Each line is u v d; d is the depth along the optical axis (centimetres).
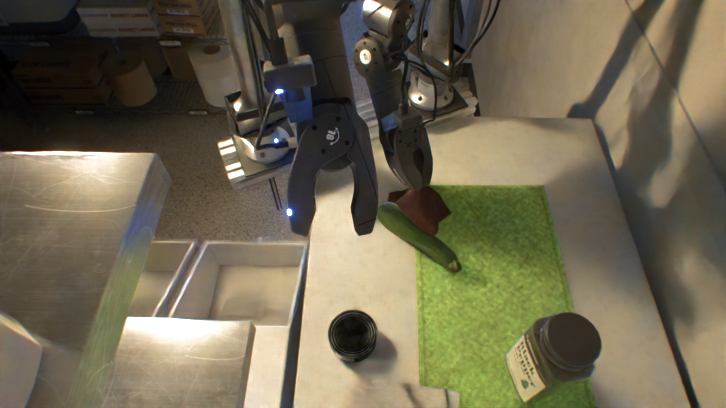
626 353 79.4
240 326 68.5
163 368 65.1
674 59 84.0
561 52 136.2
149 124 251.7
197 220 215.8
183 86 269.0
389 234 93.6
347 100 46.8
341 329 79.5
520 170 102.7
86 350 28.6
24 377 25.8
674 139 82.9
